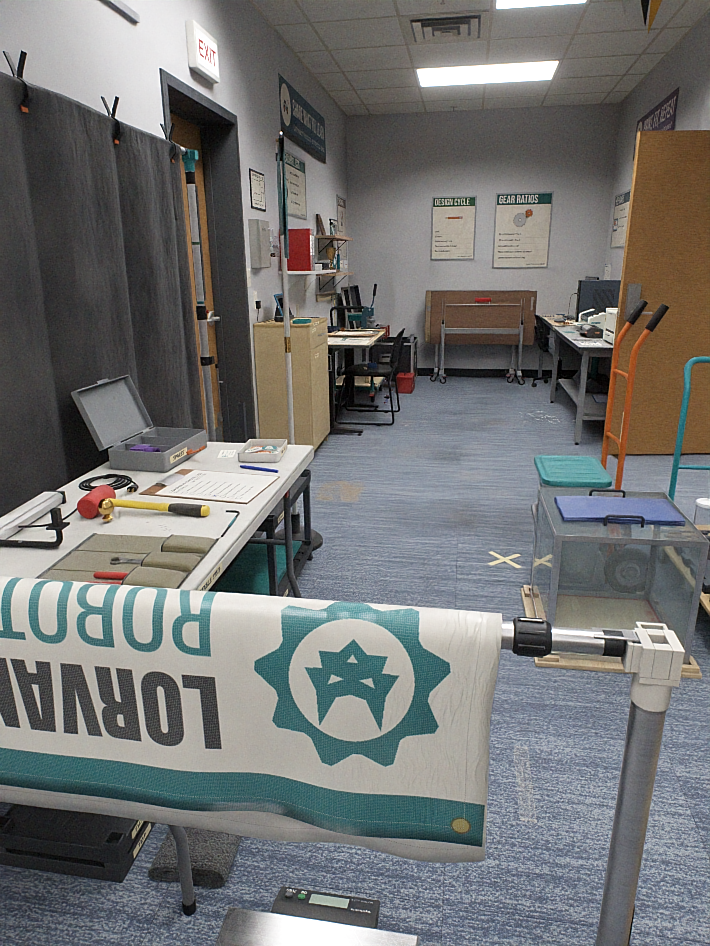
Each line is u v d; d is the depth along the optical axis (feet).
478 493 12.776
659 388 14.621
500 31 15.148
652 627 2.428
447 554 10.122
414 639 2.406
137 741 2.768
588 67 18.043
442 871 4.854
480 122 23.009
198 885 4.756
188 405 9.217
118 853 4.702
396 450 15.769
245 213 13.505
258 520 5.330
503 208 23.725
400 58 17.065
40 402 5.890
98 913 4.567
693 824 5.234
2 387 5.385
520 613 8.401
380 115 23.466
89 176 6.495
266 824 3.018
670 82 16.648
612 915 2.688
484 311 24.072
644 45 16.248
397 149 23.719
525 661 7.392
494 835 5.154
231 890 4.725
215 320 13.416
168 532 4.907
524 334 24.118
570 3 13.465
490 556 10.037
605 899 2.708
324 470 14.304
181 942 4.366
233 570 8.868
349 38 15.506
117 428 6.754
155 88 9.492
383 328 19.093
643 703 2.359
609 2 13.517
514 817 5.318
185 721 2.687
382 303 25.506
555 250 23.891
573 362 25.007
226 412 14.424
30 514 5.060
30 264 5.655
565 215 23.478
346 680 2.490
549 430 17.476
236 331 13.869
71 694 2.748
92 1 7.858
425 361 25.929
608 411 9.294
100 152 6.639
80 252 6.327
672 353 14.379
